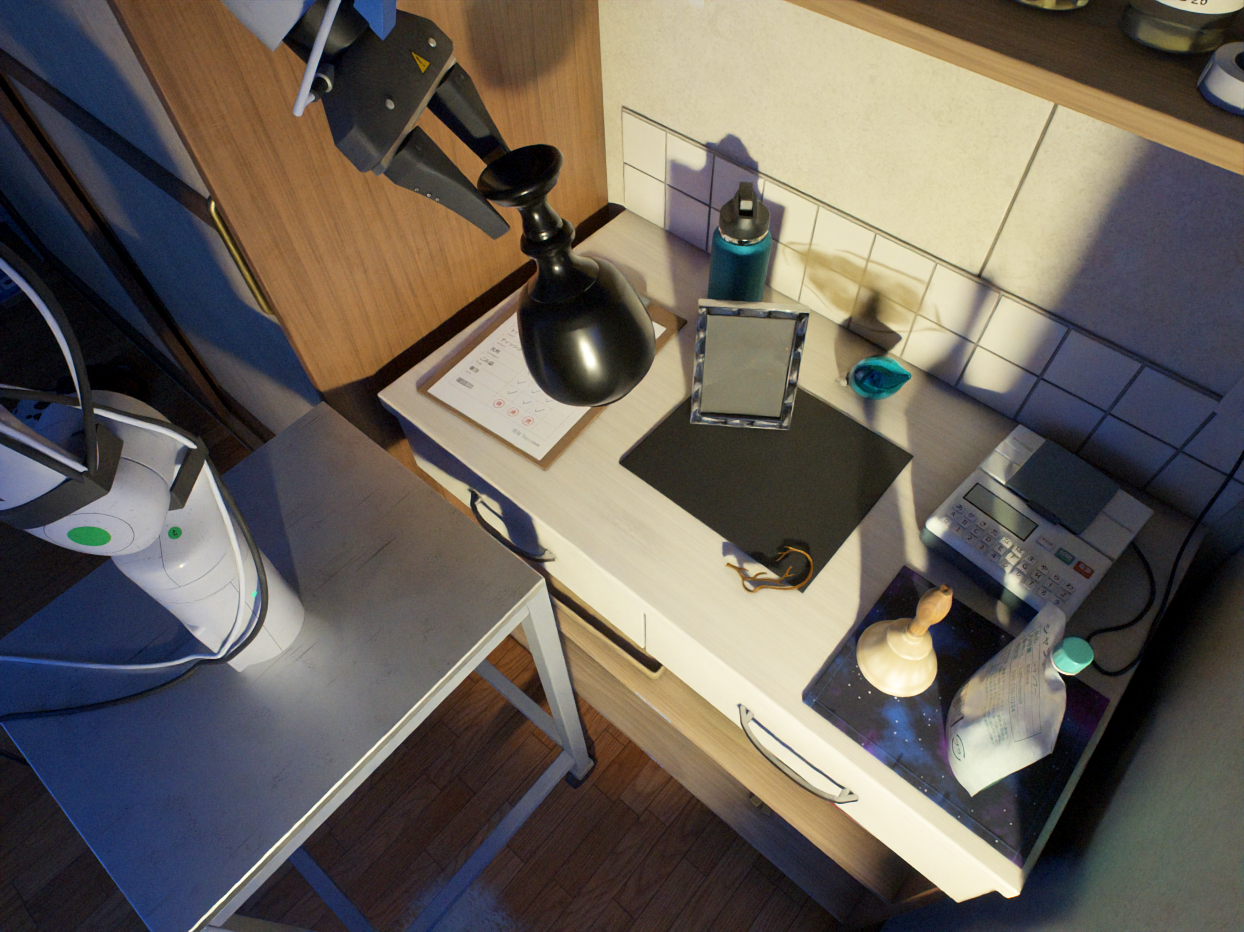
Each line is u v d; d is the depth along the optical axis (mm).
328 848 1493
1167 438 860
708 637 830
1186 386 807
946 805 731
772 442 971
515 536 1064
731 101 970
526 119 1019
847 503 920
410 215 957
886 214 926
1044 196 787
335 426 964
